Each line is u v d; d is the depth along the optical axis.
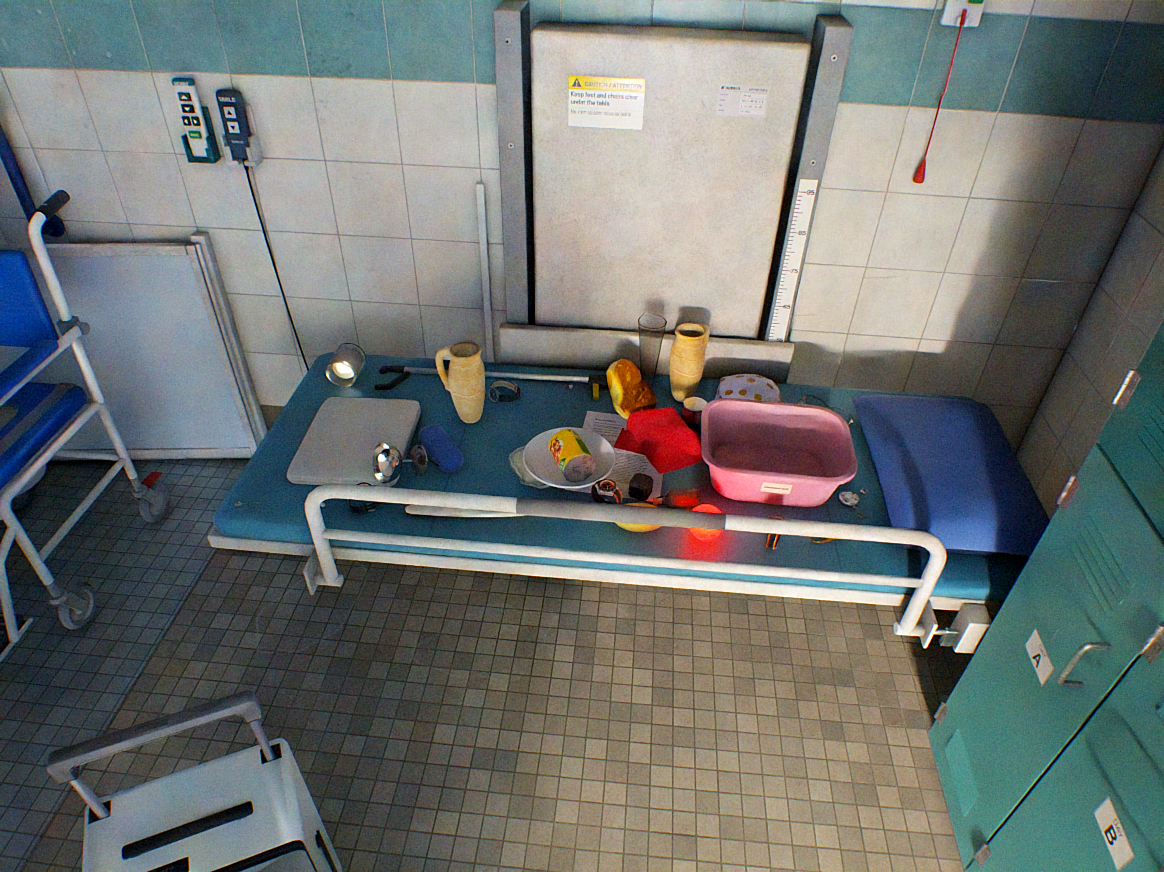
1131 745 1.040
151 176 2.027
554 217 1.882
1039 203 1.864
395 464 1.627
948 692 1.948
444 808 1.690
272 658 1.981
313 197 2.026
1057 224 1.891
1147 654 1.023
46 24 1.803
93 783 1.707
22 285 1.810
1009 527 1.526
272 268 2.171
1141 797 1.011
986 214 1.893
